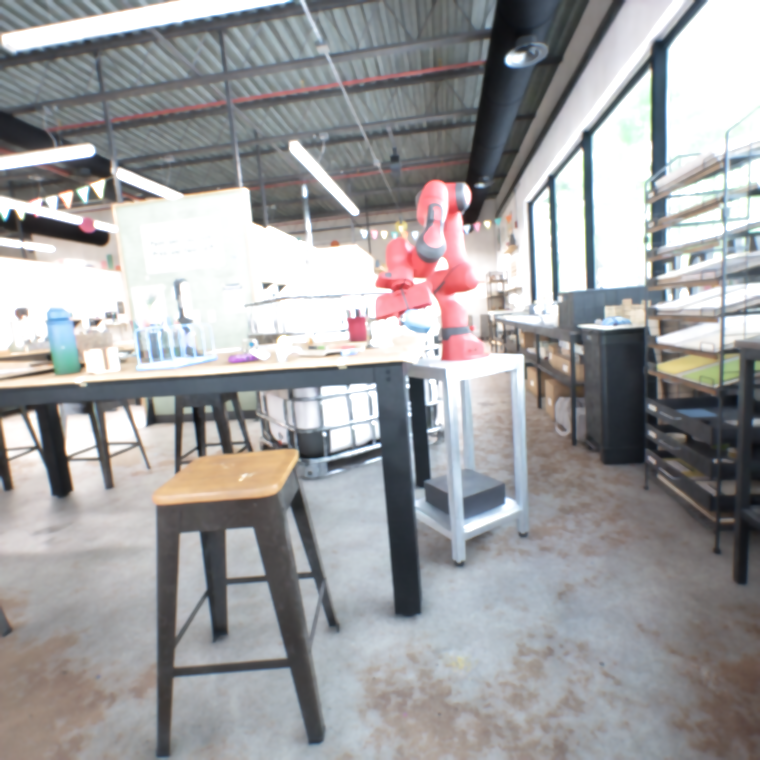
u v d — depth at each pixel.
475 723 1.106
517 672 1.249
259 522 1.063
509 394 5.072
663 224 1.905
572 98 4.830
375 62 5.231
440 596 1.613
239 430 4.411
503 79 3.888
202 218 4.631
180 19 2.759
